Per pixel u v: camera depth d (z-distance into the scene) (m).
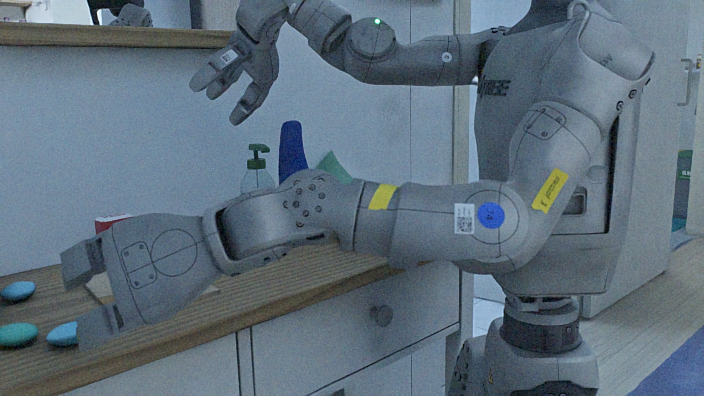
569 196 0.474
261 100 0.925
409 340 0.930
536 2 0.642
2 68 0.800
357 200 0.459
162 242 0.471
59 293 0.752
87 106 0.883
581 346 0.696
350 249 0.473
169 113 0.973
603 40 0.493
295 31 1.127
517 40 0.616
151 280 0.465
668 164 3.063
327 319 0.800
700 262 3.389
